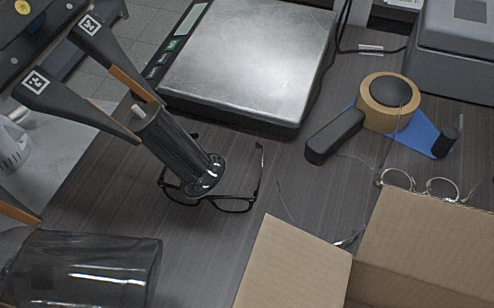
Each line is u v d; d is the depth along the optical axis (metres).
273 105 0.637
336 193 0.613
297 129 0.650
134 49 2.159
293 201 0.605
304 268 0.395
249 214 0.593
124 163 0.645
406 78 0.685
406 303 0.471
